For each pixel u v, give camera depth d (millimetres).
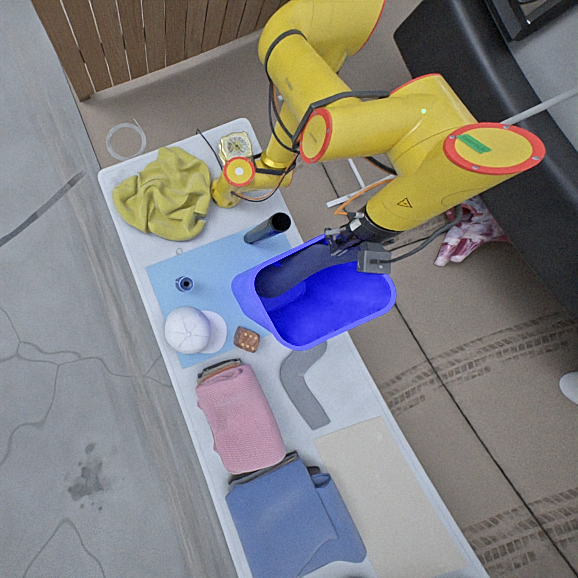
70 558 1654
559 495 1715
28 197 1925
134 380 1766
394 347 1798
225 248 1129
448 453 1728
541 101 1289
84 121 2000
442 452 1728
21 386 1763
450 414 1753
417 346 1800
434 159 365
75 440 1723
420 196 392
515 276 1858
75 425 1733
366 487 1023
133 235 1138
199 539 1662
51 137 1983
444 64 1428
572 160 1257
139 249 1130
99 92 2028
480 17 1339
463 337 1809
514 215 1395
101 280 1849
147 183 1113
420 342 1803
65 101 2018
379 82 2031
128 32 1647
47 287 1843
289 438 1040
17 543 1664
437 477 1713
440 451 1729
